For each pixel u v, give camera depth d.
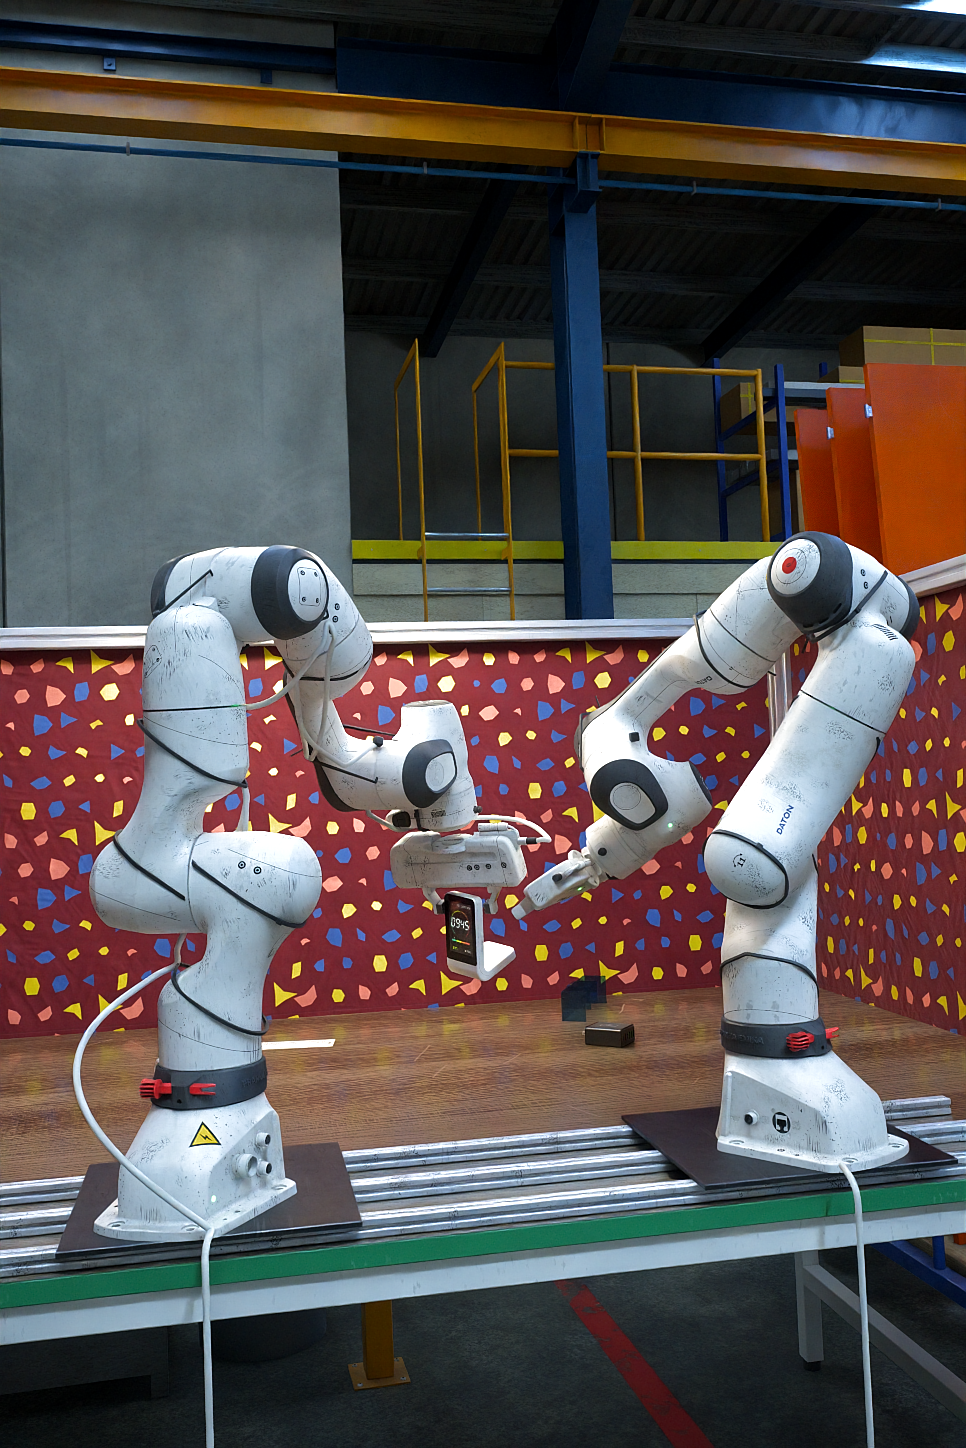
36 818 2.475
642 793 1.689
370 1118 1.753
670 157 6.458
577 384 6.528
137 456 6.317
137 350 6.347
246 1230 1.250
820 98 7.162
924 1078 1.856
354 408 10.544
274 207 6.540
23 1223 1.332
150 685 1.346
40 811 2.477
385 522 10.547
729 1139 1.461
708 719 2.748
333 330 6.570
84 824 2.491
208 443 6.397
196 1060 1.333
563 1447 2.398
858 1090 1.424
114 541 6.270
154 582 1.456
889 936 2.366
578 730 1.807
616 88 6.893
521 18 6.742
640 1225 1.329
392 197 8.538
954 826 2.142
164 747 1.336
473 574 6.643
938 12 6.750
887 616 1.505
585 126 6.453
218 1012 1.339
